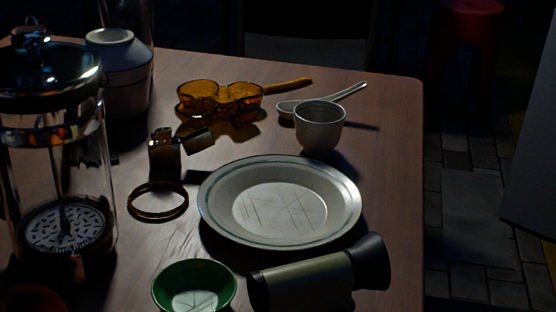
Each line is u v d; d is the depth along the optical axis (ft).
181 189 2.239
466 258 5.792
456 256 5.811
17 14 11.309
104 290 1.790
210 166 2.409
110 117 2.673
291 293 1.498
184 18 11.533
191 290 1.788
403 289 1.851
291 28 5.355
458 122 8.274
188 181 2.310
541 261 5.807
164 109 2.821
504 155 7.552
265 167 2.332
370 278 1.572
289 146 2.576
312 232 2.049
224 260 1.929
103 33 2.672
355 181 2.363
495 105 8.801
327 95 3.036
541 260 5.820
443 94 9.053
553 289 5.511
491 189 6.857
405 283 1.875
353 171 2.426
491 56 7.979
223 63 3.333
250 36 6.369
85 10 8.010
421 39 11.123
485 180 7.016
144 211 2.133
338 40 6.386
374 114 2.876
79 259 1.762
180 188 2.242
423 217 2.184
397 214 2.187
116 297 1.767
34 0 12.083
